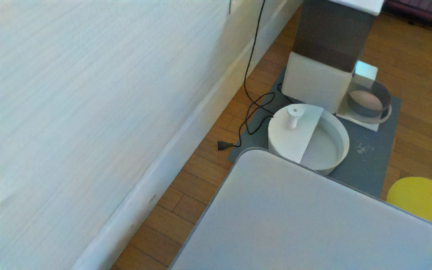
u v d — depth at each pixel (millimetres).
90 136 472
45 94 362
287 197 635
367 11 692
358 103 984
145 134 626
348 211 620
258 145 893
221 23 735
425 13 1329
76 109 422
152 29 505
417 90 1057
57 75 368
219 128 930
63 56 364
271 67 1097
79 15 360
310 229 592
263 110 972
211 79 822
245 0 809
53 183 435
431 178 843
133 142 596
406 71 1117
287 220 603
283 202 627
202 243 578
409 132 941
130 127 566
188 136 795
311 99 958
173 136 745
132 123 567
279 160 695
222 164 856
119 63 466
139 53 501
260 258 558
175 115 715
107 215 612
